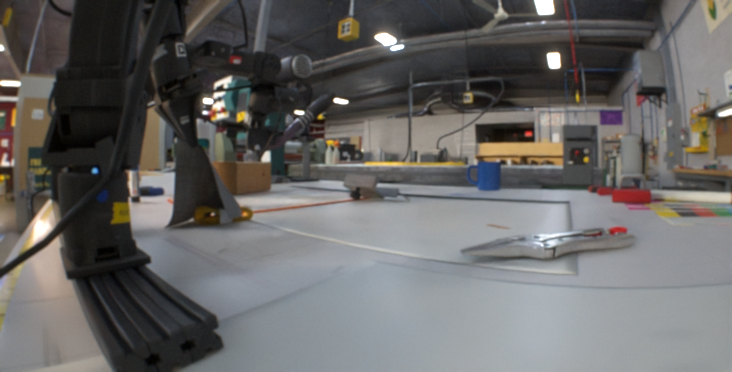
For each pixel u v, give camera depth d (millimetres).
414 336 144
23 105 1532
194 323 100
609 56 7398
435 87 13461
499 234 373
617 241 265
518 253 269
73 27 96
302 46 7933
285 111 686
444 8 6248
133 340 72
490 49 8664
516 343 131
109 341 64
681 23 2919
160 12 63
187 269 205
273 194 775
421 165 2645
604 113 8262
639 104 6096
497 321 156
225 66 565
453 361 120
